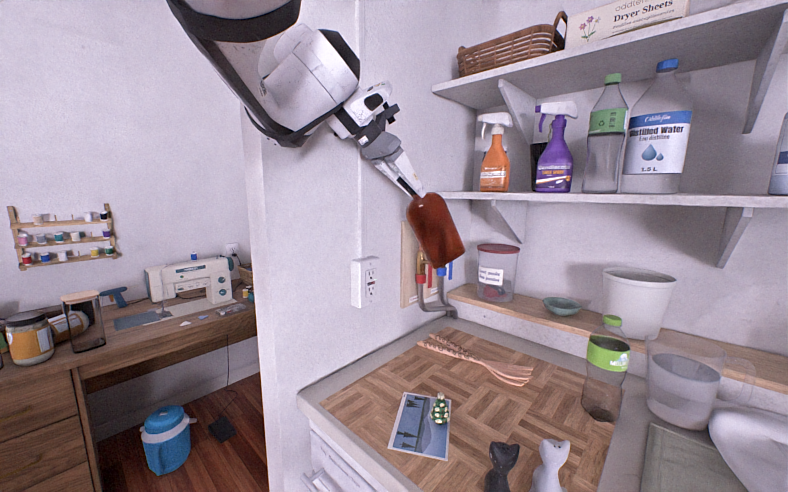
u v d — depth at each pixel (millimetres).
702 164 729
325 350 726
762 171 668
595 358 575
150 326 1367
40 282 1431
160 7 1620
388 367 763
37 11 1326
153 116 1655
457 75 979
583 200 657
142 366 1730
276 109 404
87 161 1494
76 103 1443
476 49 823
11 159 1325
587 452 519
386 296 862
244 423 1781
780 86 638
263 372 686
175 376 1887
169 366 1857
